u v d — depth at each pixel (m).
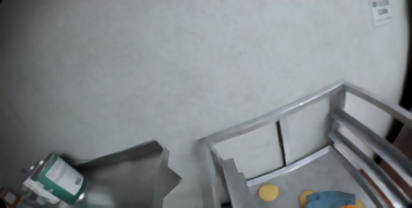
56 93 0.332
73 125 0.395
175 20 0.289
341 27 0.309
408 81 0.464
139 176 0.359
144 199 0.277
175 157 0.493
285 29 0.314
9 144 0.424
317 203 0.343
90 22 0.259
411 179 0.101
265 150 0.520
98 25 0.267
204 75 0.359
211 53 0.334
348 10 0.279
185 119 0.416
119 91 0.357
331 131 0.526
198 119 0.420
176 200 0.686
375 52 0.353
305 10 0.288
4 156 0.494
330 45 0.338
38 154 0.466
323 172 0.462
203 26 0.302
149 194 0.288
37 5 0.187
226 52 0.336
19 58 0.246
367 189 0.276
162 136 0.441
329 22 0.303
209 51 0.331
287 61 0.357
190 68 0.347
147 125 0.416
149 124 0.415
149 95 0.371
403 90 0.495
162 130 0.429
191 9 0.280
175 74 0.351
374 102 0.245
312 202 0.359
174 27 0.297
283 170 0.559
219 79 0.367
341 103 0.395
